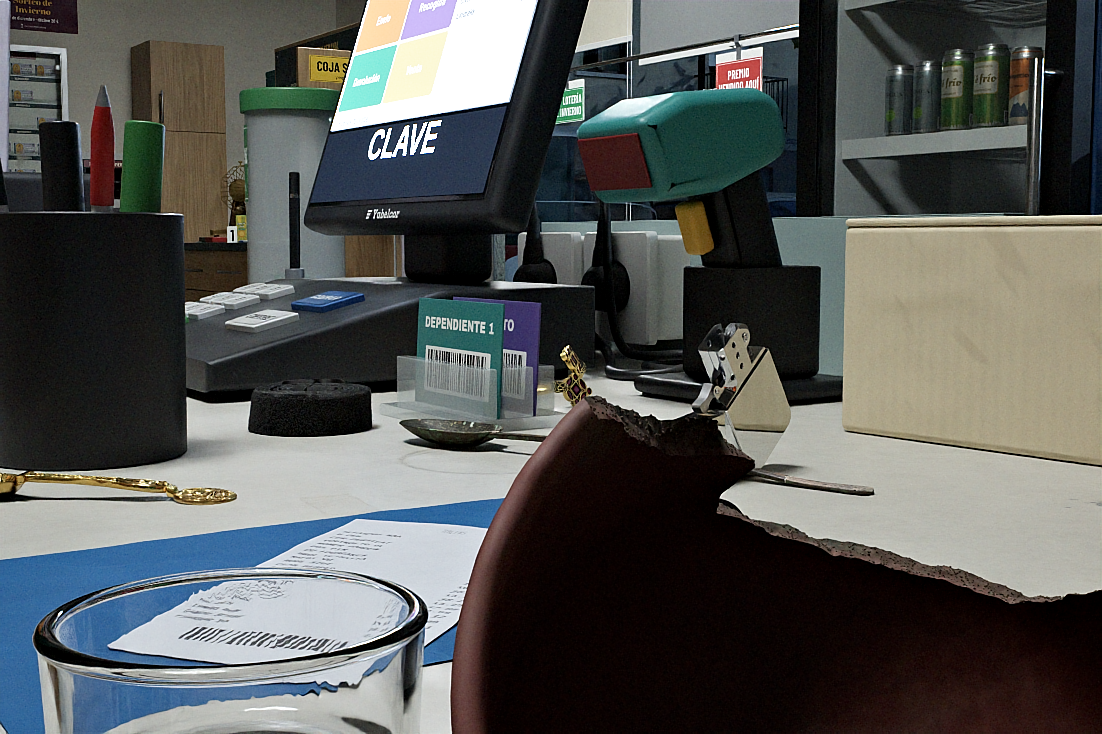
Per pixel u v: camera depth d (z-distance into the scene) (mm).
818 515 443
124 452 536
